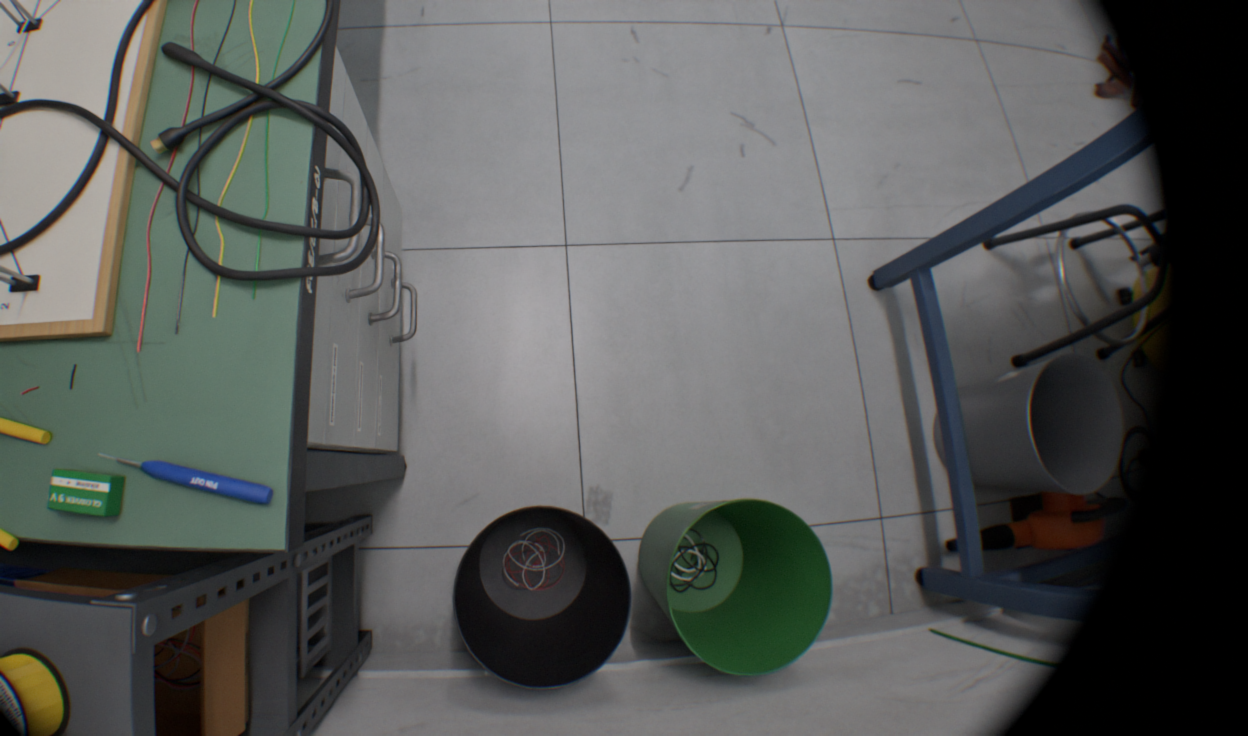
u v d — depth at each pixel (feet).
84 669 1.108
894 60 4.540
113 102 1.370
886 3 4.725
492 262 3.967
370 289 2.118
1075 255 4.064
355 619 2.994
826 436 3.656
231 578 1.622
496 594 3.357
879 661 2.672
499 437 3.632
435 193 4.111
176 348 1.255
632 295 3.913
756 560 3.264
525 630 3.128
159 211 1.349
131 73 1.419
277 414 1.218
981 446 3.171
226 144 1.403
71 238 1.284
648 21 4.580
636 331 3.841
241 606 1.925
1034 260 4.042
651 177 4.171
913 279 3.488
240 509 1.160
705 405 3.707
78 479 1.112
